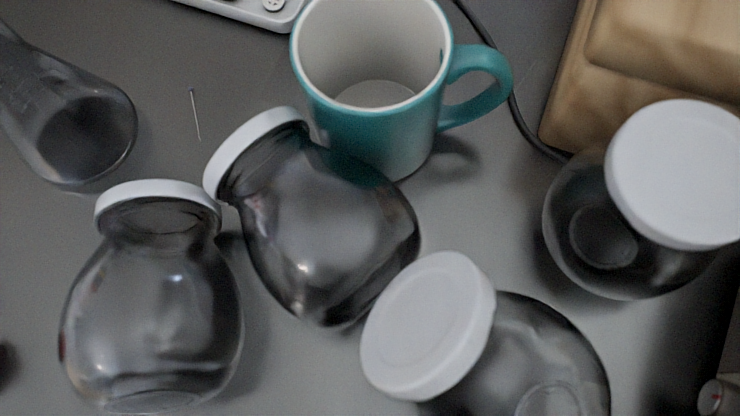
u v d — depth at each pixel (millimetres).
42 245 337
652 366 301
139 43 383
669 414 293
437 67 295
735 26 225
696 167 227
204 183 280
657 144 231
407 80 347
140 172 351
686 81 248
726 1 229
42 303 325
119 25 389
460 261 229
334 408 300
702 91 250
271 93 366
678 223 219
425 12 278
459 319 207
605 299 314
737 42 222
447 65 258
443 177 342
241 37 382
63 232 339
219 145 355
